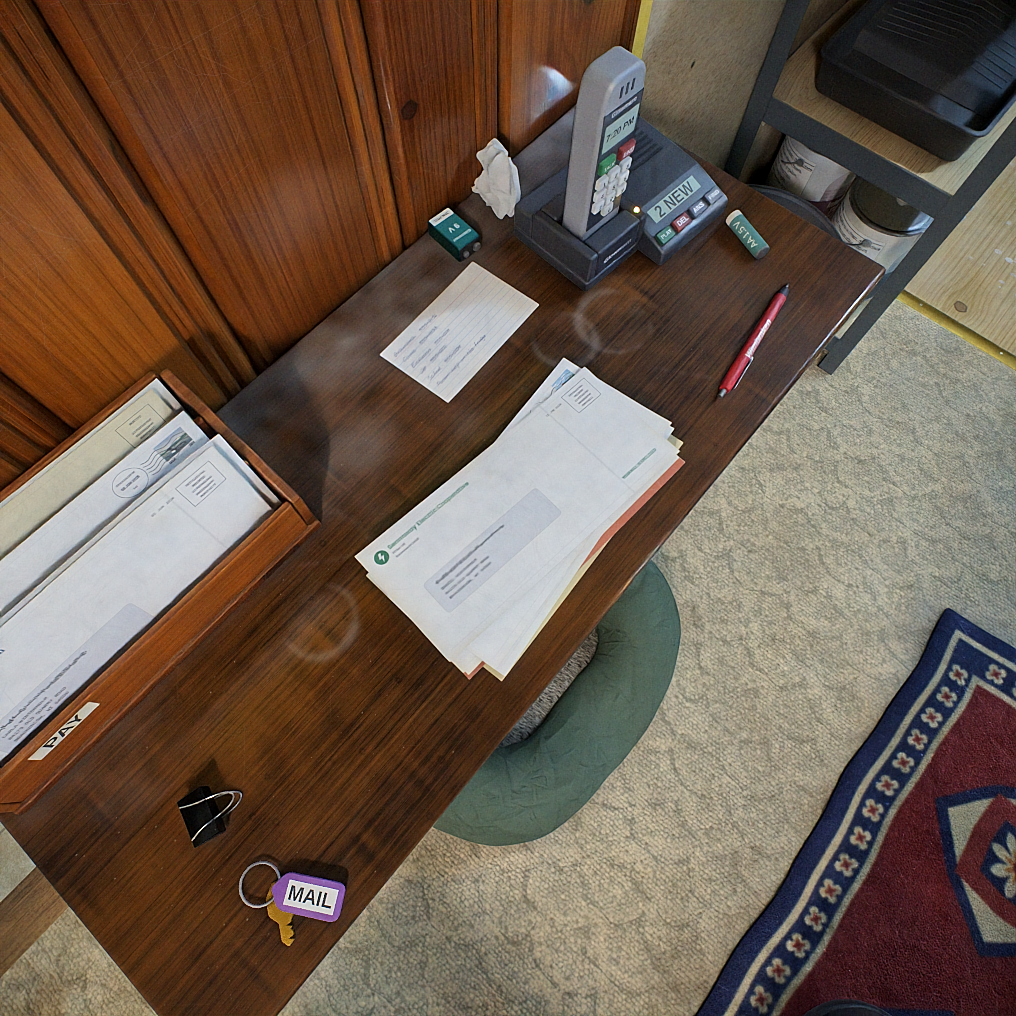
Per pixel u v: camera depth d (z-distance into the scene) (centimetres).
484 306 59.2
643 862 112.3
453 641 46.4
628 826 114.2
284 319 55.6
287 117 43.5
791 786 116.8
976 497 136.9
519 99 61.7
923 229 124.2
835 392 145.6
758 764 118.0
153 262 42.8
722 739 119.5
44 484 41.0
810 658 124.8
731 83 103.9
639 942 108.1
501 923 108.9
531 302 59.4
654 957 107.4
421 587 48.0
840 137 109.0
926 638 126.4
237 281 49.0
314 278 55.3
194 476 41.9
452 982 105.9
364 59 45.5
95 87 34.0
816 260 61.4
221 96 39.2
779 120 113.8
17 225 34.9
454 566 48.6
